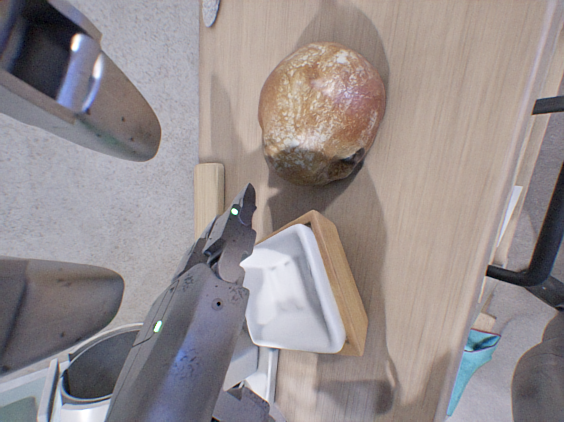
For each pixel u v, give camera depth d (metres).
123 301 0.404
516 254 0.716
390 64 0.144
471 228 0.118
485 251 0.116
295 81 0.131
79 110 0.052
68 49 0.051
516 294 0.722
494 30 0.107
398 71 0.140
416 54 0.132
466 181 0.118
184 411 0.093
